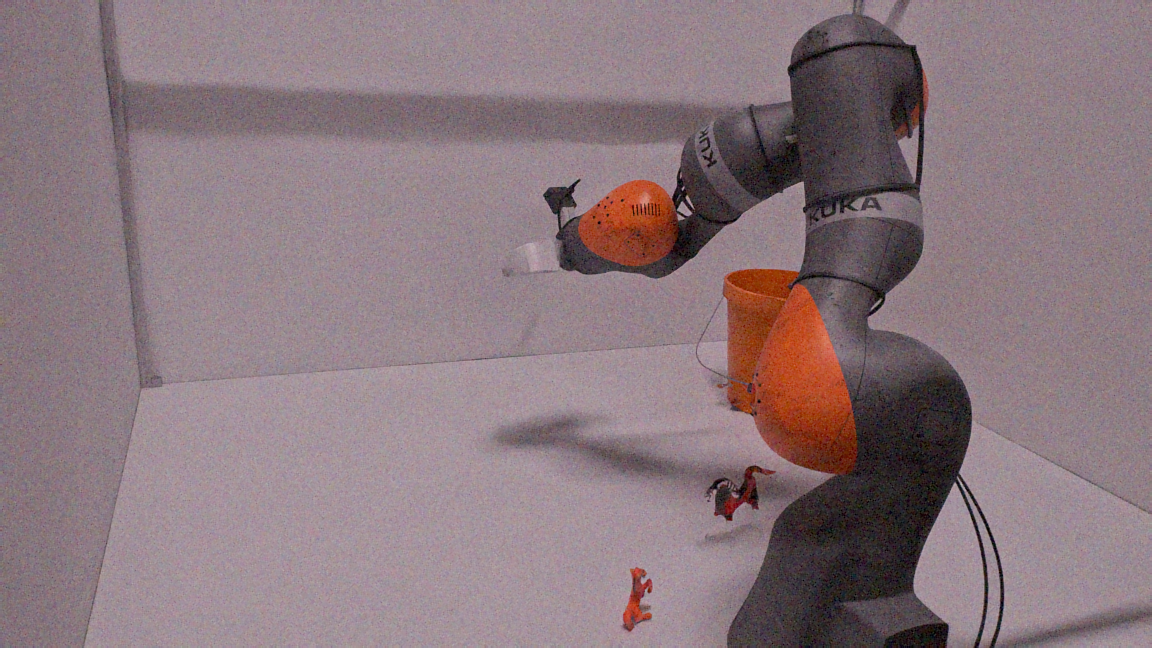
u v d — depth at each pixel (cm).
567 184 203.8
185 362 186.3
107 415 136.8
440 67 185.6
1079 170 163.0
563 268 146.1
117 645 108.0
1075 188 164.0
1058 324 169.0
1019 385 178.2
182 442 160.5
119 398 150.9
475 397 187.5
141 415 170.6
